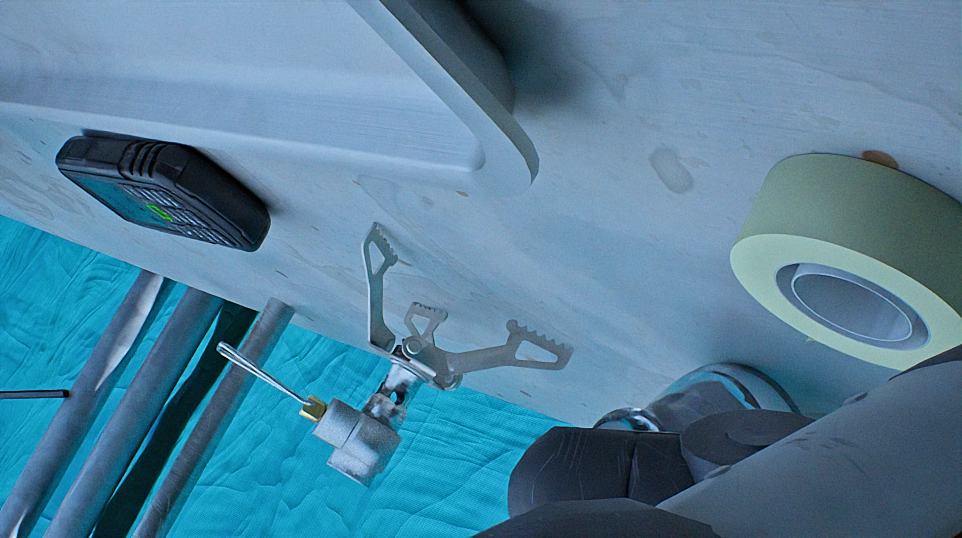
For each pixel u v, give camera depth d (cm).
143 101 38.2
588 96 25.6
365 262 43.8
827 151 22.4
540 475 15.2
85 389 125.5
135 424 118.8
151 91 38.1
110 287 144.8
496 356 45.0
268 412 115.9
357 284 54.6
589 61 24.1
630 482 14.8
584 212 32.1
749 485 7.7
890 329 24.2
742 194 26.1
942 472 7.7
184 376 129.5
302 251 54.2
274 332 69.1
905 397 8.5
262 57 32.6
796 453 8.0
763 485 7.7
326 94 31.3
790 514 7.3
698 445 14.8
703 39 21.1
